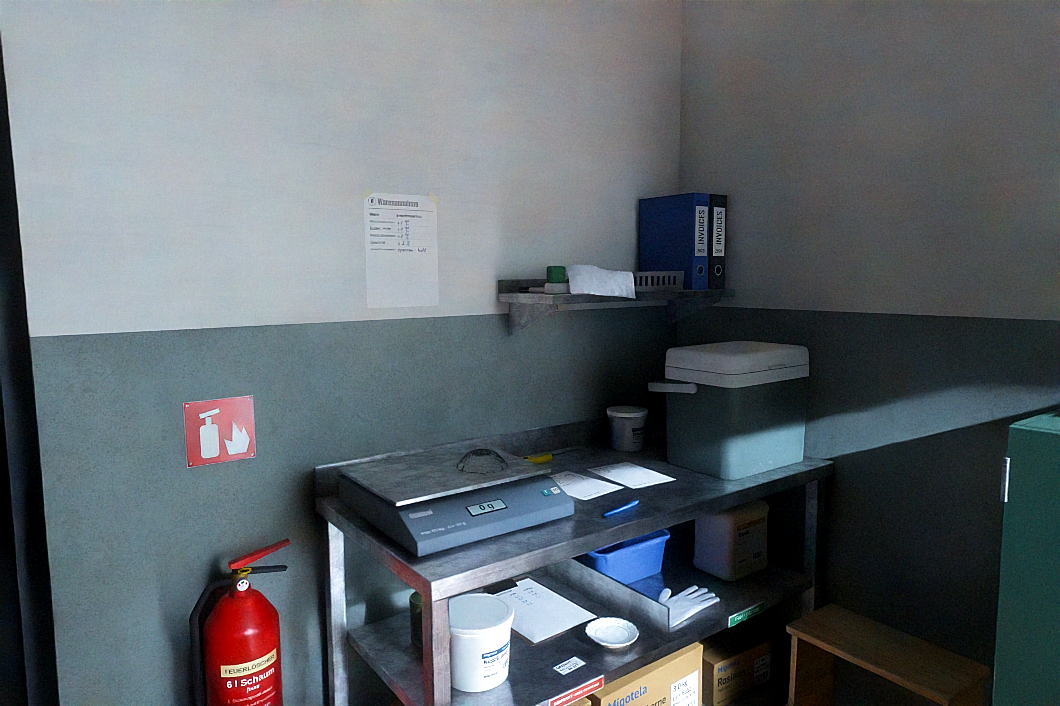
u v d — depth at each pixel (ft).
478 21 6.367
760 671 6.902
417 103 6.080
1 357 4.848
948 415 5.911
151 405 5.058
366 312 5.962
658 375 8.156
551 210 7.034
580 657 5.453
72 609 4.882
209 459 5.310
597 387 7.605
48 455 4.723
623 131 7.516
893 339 6.232
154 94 4.910
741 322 7.525
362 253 5.897
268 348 5.507
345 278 5.828
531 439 7.045
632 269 7.766
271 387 5.546
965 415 5.805
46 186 4.595
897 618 6.393
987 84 5.513
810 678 6.427
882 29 6.127
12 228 4.825
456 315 6.486
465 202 6.442
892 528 6.366
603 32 7.238
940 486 6.005
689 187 7.968
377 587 6.242
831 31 6.497
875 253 6.307
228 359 5.339
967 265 5.713
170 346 5.098
